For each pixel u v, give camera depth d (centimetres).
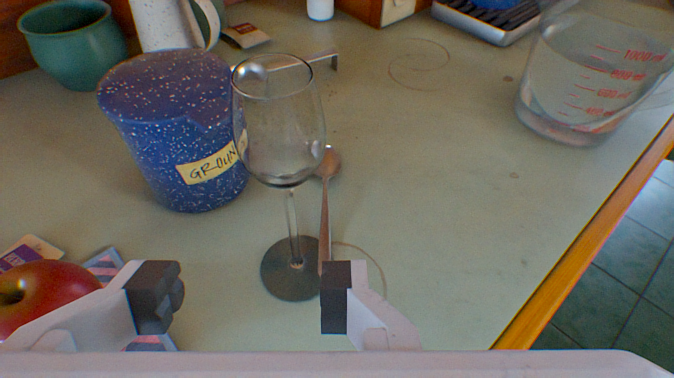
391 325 9.4
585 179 35.2
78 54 37.4
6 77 42.8
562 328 117.3
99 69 39.2
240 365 7.3
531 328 25.7
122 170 34.1
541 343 114.0
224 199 31.0
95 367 7.3
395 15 52.8
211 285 27.1
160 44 39.2
